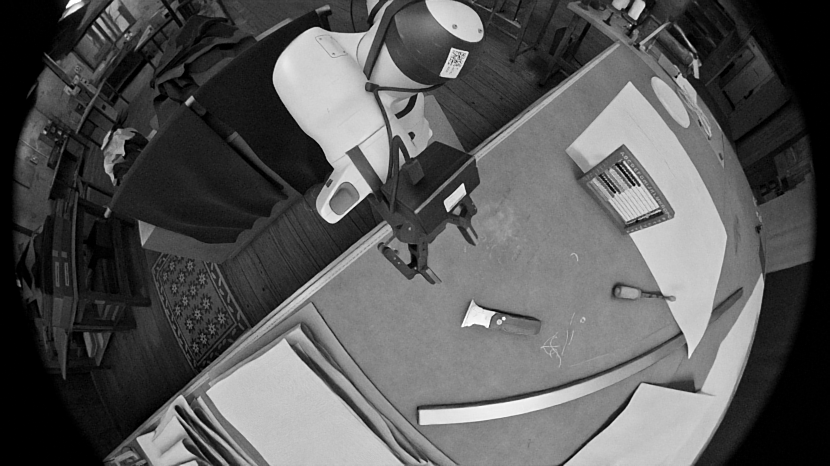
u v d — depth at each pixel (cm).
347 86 19.4
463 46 16.1
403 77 20.3
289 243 132.6
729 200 53.0
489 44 183.5
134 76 241.8
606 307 44.9
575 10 91.4
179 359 104.1
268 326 44.9
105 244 89.4
